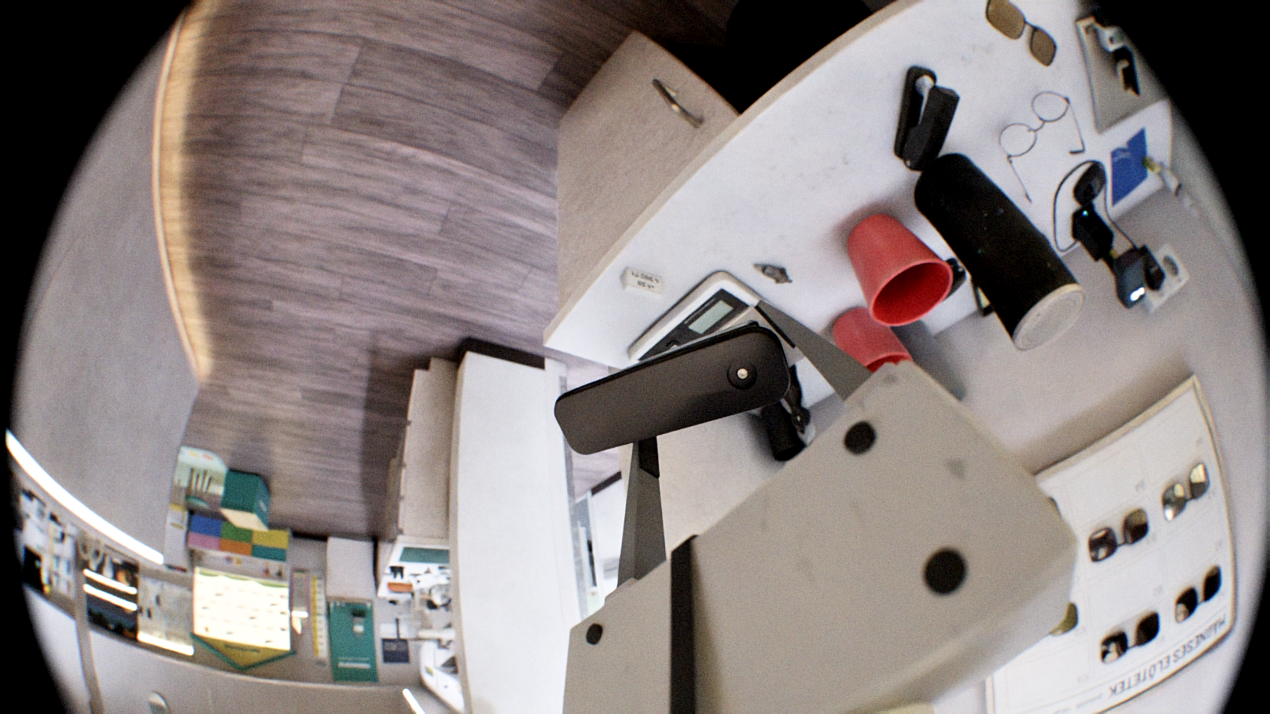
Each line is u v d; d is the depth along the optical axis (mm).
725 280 407
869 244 336
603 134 530
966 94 176
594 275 412
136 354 524
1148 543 209
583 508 4420
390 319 1430
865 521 55
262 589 3309
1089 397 333
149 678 1262
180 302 797
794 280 439
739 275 425
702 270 413
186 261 674
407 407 1670
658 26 619
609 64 630
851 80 199
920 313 368
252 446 1977
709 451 648
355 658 3863
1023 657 355
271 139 539
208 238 673
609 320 470
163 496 845
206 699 1884
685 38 657
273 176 655
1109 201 202
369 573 4201
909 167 254
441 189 978
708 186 311
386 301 1335
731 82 792
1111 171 152
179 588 2340
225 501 2040
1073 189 222
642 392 168
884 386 64
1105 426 307
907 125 224
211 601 2596
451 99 711
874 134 248
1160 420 205
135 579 1740
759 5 343
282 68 355
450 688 2898
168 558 2178
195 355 1086
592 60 701
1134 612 204
